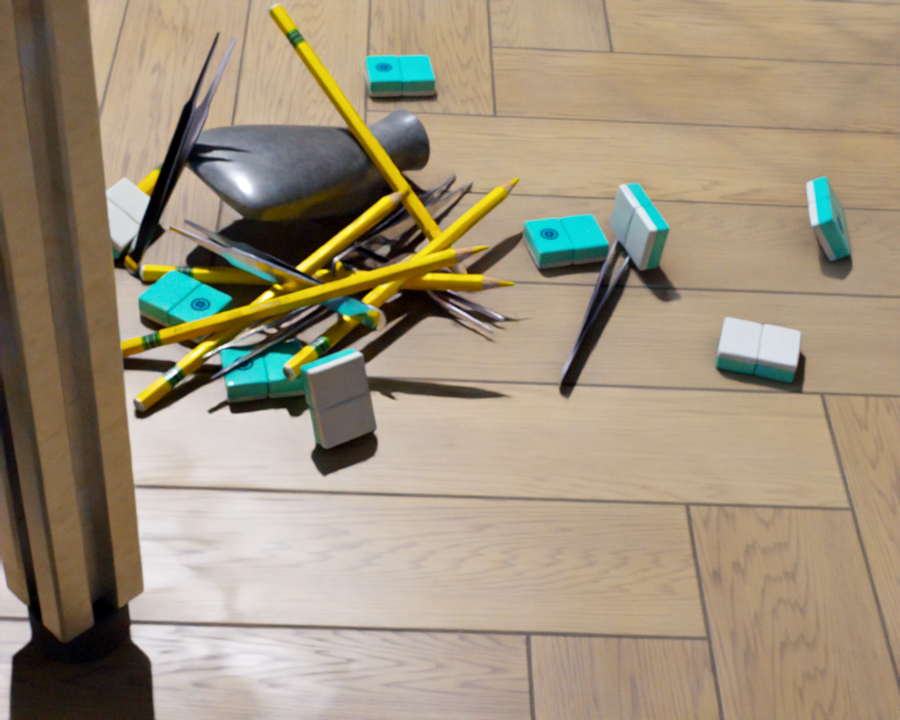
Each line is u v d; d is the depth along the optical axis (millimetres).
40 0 432
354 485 680
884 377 749
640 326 765
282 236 799
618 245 809
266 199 739
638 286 787
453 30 949
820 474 700
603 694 609
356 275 759
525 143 869
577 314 769
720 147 877
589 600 642
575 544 663
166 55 912
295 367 705
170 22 937
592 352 749
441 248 765
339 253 791
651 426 716
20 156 451
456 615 632
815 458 707
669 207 835
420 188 834
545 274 789
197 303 742
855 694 616
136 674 603
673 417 721
